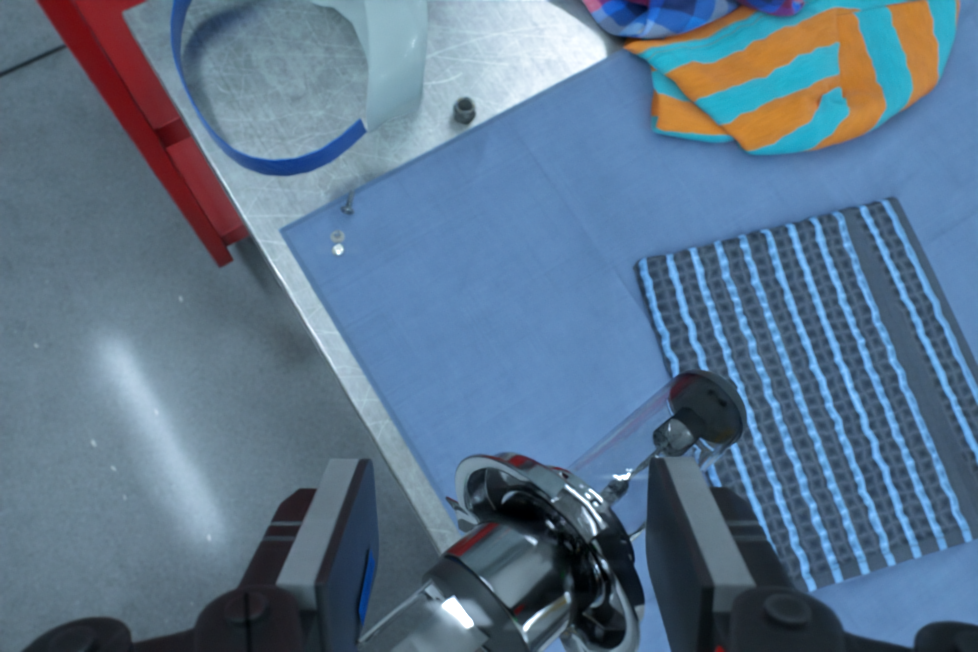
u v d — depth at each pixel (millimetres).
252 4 547
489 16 557
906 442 483
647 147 537
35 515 1223
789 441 478
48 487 1235
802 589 455
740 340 492
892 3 564
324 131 525
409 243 507
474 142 529
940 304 515
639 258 515
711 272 503
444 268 504
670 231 522
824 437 480
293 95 530
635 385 493
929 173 547
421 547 1250
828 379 490
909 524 469
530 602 121
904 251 523
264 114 525
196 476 1255
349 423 1293
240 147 518
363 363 484
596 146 534
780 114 518
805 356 493
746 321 496
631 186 528
